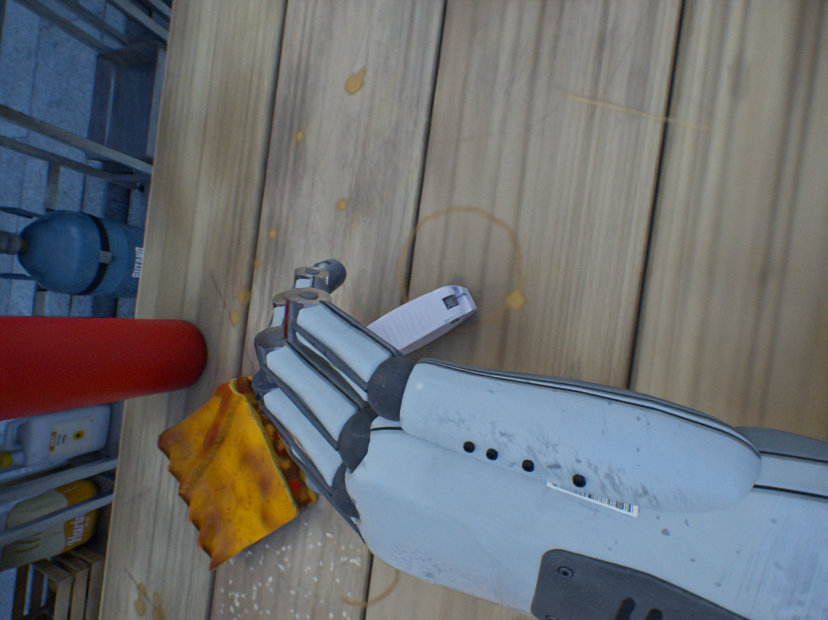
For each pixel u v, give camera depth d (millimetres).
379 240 246
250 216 288
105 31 1459
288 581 264
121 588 328
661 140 191
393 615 234
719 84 181
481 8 226
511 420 78
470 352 222
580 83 204
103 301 1659
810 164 168
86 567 1370
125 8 1202
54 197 1386
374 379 90
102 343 230
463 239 225
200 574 294
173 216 319
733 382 176
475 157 224
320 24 269
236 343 289
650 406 77
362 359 95
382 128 248
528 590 89
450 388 83
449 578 102
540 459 77
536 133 212
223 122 301
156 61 1321
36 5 1264
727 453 71
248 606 276
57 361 207
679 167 186
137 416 328
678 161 186
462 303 212
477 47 226
